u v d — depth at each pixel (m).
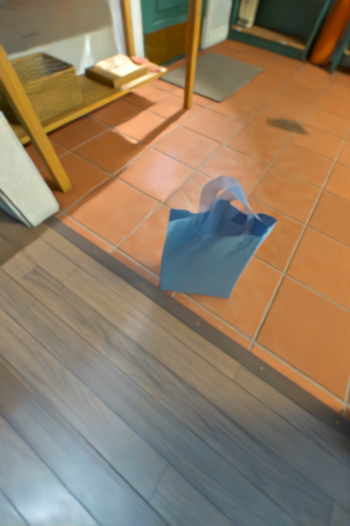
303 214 0.970
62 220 0.849
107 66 1.162
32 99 0.831
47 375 0.578
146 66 1.209
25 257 0.753
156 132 1.220
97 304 0.687
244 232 0.550
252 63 1.897
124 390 0.574
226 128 1.300
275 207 0.979
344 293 0.777
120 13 1.231
